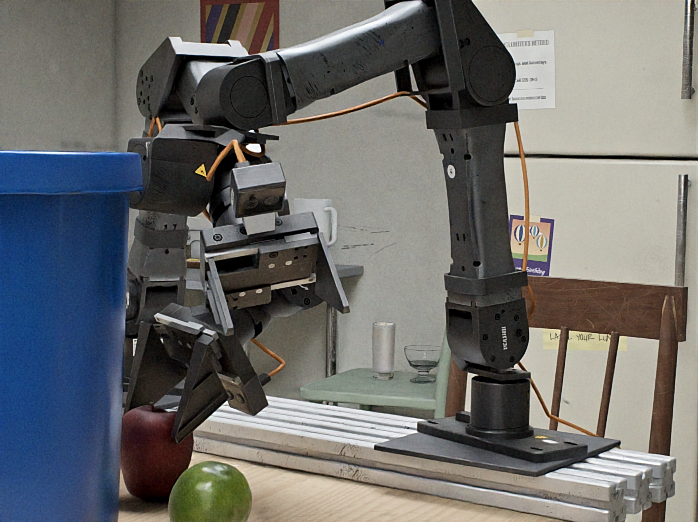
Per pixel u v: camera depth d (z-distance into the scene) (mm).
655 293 2045
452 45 1315
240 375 1363
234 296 1205
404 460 1414
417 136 4108
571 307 2132
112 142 4535
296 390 4334
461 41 1326
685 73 3054
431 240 4112
